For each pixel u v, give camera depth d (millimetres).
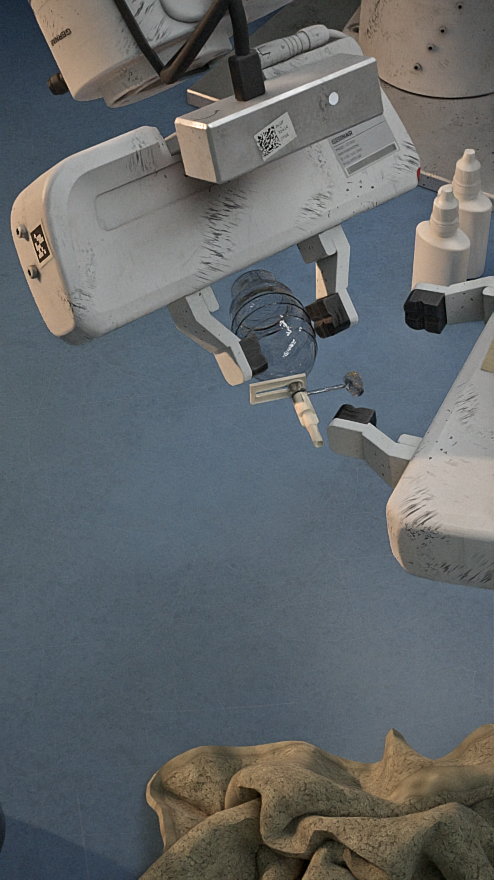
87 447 945
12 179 1150
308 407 636
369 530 890
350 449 621
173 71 577
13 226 625
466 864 664
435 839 668
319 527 892
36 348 1012
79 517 903
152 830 753
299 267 1065
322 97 584
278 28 1268
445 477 569
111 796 768
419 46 1168
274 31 1264
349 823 667
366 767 771
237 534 890
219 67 1227
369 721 796
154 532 893
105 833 753
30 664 828
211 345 646
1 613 853
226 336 638
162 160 621
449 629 837
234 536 889
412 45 1171
